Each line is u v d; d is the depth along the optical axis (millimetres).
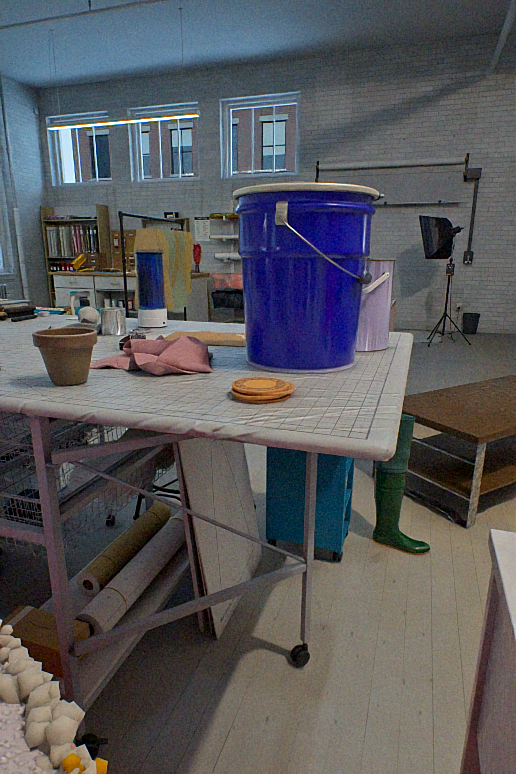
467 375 4956
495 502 2402
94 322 1638
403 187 7435
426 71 7090
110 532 2125
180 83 8251
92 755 1160
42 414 803
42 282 9709
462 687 1371
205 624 1576
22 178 9004
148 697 1334
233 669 1426
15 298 9101
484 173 7185
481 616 1641
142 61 7785
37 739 309
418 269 7808
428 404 2488
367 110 7461
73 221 9455
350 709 1302
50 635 1213
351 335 1043
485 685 821
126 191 9069
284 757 1177
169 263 4917
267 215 940
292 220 922
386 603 1700
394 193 7496
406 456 1910
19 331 1551
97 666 1232
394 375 1010
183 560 1661
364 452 640
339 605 1689
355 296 1018
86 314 1617
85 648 1070
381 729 1248
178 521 1727
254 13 6218
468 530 2155
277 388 823
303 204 904
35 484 1751
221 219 8628
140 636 1373
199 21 6440
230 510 1690
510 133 6959
